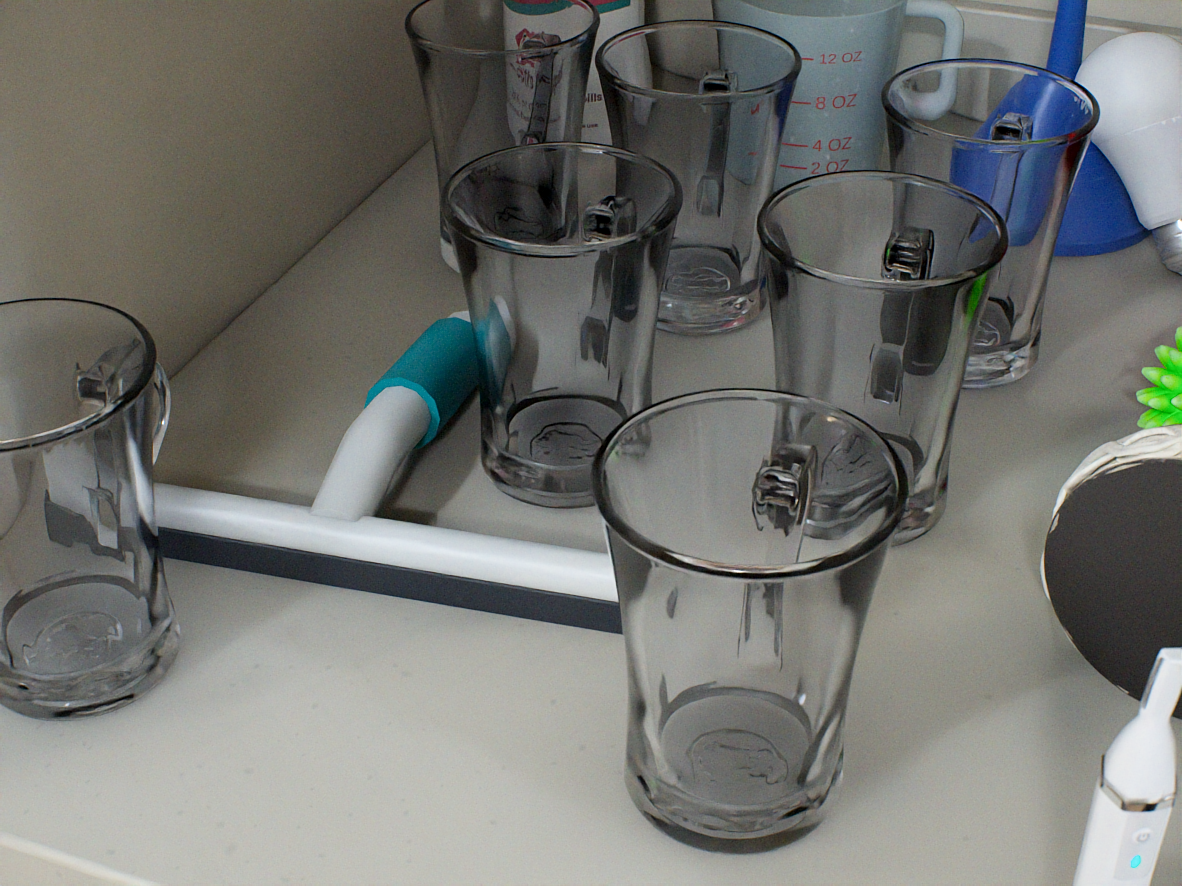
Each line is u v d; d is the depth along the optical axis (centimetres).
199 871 50.9
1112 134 78.1
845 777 53.8
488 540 59.9
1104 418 70.3
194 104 71.6
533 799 53.2
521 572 59.3
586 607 59.2
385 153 89.5
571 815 52.6
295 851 51.5
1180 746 54.6
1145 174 78.2
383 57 87.0
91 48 64.1
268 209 79.2
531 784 53.7
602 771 54.2
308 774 54.2
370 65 85.8
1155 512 51.9
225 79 73.4
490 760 54.6
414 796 53.4
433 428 66.7
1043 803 52.7
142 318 71.2
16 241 62.3
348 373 73.9
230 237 76.6
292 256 82.3
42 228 63.6
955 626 59.7
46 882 52.4
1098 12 89.4
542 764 54.5
